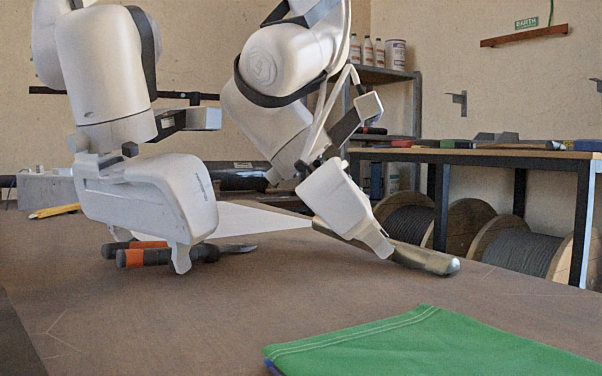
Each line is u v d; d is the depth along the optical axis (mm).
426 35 2508
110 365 233
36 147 1972
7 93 1872
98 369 227
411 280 424
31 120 1947
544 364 207
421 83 2570
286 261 494
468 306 347
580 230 1167
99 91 349
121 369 230
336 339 250
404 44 2513
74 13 328
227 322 311
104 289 368
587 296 357
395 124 2792
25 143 1942
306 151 456
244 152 2566
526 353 220
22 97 1913
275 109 466
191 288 386
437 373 207
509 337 239
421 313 287
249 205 989
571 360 203
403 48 2508
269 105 451
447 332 258
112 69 350
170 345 267
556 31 1732
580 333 279
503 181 2095
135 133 376
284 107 473
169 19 2261
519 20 1947
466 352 229
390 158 1912
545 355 214
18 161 1931
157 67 2257
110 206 426
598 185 1662
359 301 363
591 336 272
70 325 284
